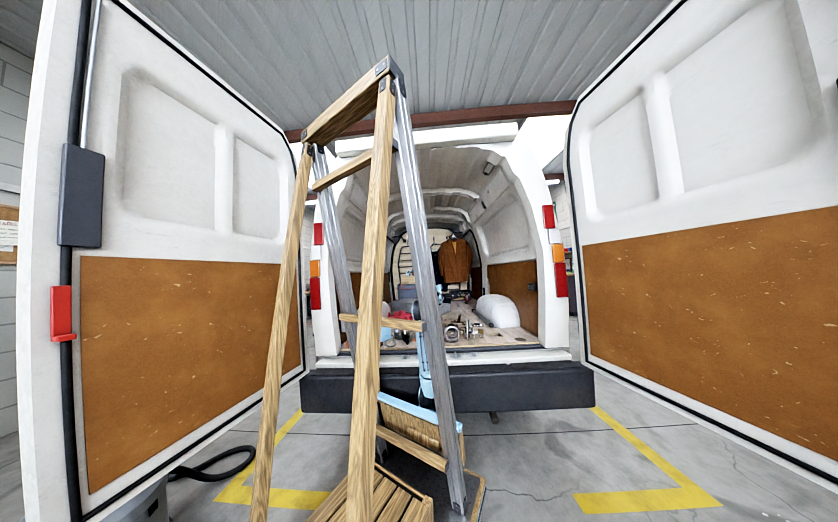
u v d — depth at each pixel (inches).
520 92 85.92
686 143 21.79
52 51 13.95
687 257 21.71
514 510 31.04
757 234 16.70
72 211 14.67
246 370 28.39
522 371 39.09
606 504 30.41
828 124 13.00
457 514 26.41
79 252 15.21
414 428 31.61
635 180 27.51
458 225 124.94
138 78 19.41
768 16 15.34
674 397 23.36
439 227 139.55
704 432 41.09
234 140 29.44
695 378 21.33
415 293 125.24
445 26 60.04
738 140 17.97
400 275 139.70
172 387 20.26
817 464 13.87
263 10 52.57
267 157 35.73
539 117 101.00
